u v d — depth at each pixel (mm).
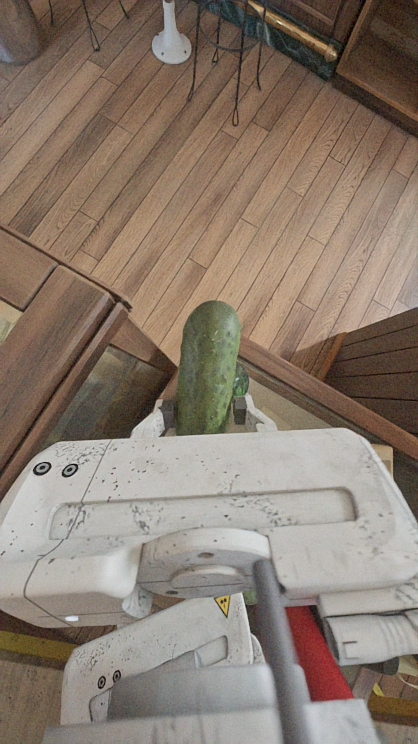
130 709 58
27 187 1291
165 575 94
